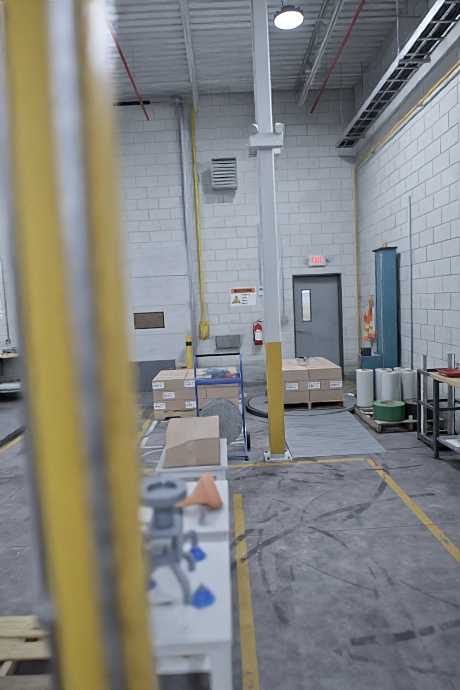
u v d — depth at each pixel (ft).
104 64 1.409
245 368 28.424
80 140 1.237
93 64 1.287
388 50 21.294
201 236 27.595
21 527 11.109
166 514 4.316
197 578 4.572
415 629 7.043
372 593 7.987
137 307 27.718
